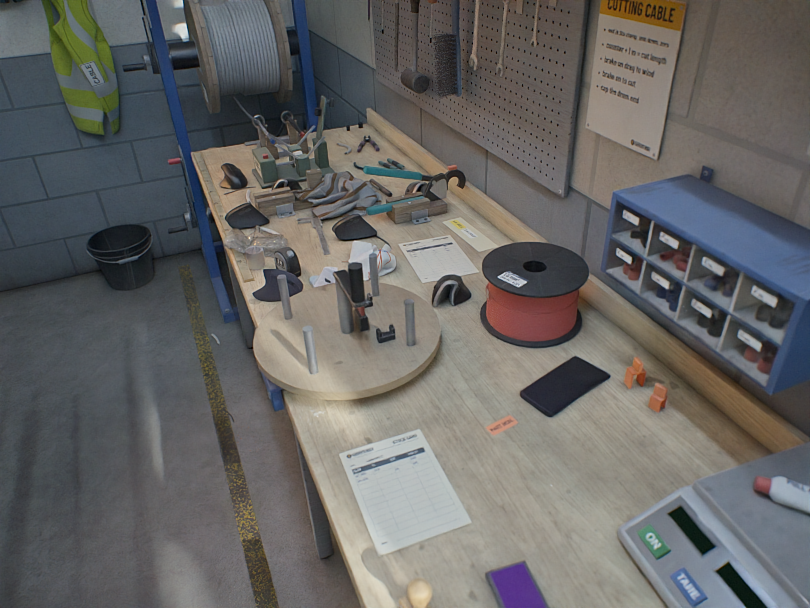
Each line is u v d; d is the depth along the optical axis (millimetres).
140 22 2916
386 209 1761
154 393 2560
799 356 802
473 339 1310
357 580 862
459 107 1765
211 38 2534
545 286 1232
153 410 2475
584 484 986
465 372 1222
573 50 1247
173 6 2937
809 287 762
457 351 1278
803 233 877
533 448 1052
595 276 1394
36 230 3191
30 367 2731
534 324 1263
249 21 2575
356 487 995
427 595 767
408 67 2028
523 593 824
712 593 776
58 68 2794
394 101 2265
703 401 1132
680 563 816
